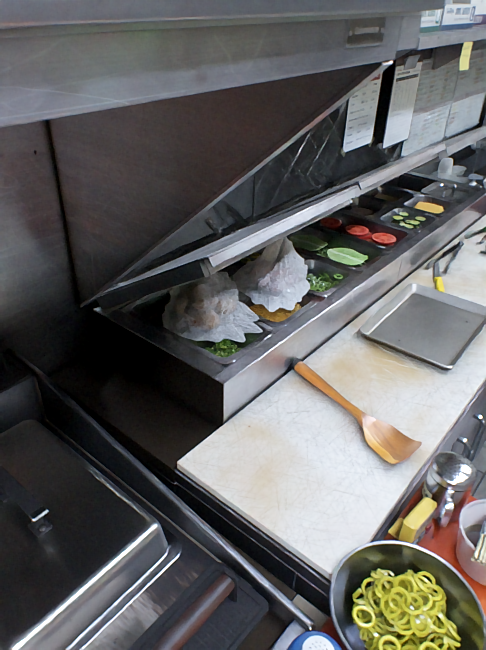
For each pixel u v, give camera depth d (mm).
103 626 719
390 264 1425
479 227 1903
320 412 1062
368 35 477
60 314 1135
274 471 931
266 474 925
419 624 667
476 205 1878
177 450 992
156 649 637
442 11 1530
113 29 281
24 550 742
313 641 623
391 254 1469
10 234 977
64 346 1177
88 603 703
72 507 804
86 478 851
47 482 843
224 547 780
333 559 791
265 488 899
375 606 702
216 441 988
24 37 249
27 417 1014
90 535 765
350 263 1448
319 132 1657
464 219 1825
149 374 1143
